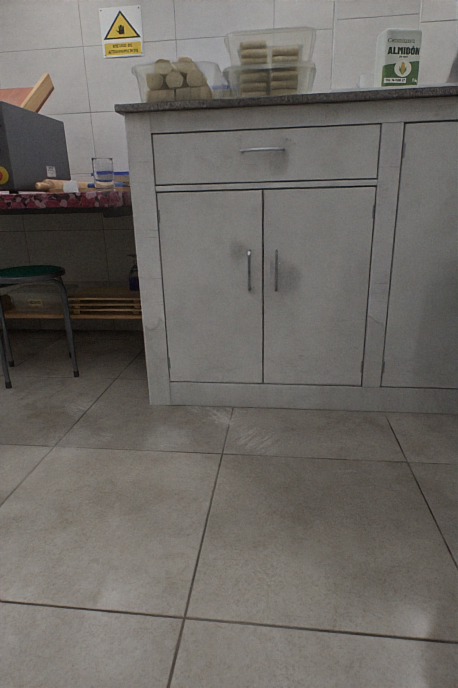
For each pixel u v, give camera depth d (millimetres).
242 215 1331
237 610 780
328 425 1399
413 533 946
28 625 762
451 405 1440
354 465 1189
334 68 1872
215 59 2002
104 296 2100
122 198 1402
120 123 2136
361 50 1840
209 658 700
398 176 1245
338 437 1328
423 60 1909
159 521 1000
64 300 1733
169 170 1315
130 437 1359
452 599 790
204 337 1470
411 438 1312
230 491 1096
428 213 1268
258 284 1392
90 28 2023
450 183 1236
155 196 1342
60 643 730
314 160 1259
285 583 832
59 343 2282
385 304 1362
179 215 1353
